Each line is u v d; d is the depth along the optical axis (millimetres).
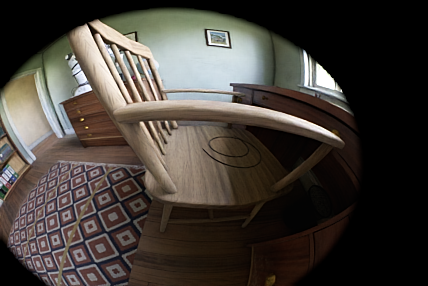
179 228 575
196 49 742
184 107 92
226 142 429
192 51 775
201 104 91
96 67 62
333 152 106
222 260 388
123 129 126
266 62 626
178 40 647
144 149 155
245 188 257
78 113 948
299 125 75
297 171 162
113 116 104
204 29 431
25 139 1601
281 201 606
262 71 767
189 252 454
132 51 188
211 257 415
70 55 405
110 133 1138
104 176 925
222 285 252
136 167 1000
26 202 623
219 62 845
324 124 118
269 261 202
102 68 67
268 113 81
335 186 263
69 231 506
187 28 452
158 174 201
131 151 1204
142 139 146
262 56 570
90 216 624
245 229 514
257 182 267
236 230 521
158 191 272
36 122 1826
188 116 97
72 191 792
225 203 233
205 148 401
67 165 1092
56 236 446
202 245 480
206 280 299
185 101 103
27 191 752
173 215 644
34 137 1901
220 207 240
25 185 828
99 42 64
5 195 527
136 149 153
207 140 445
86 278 249
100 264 362
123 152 1201
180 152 389
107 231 549
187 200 248
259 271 206
